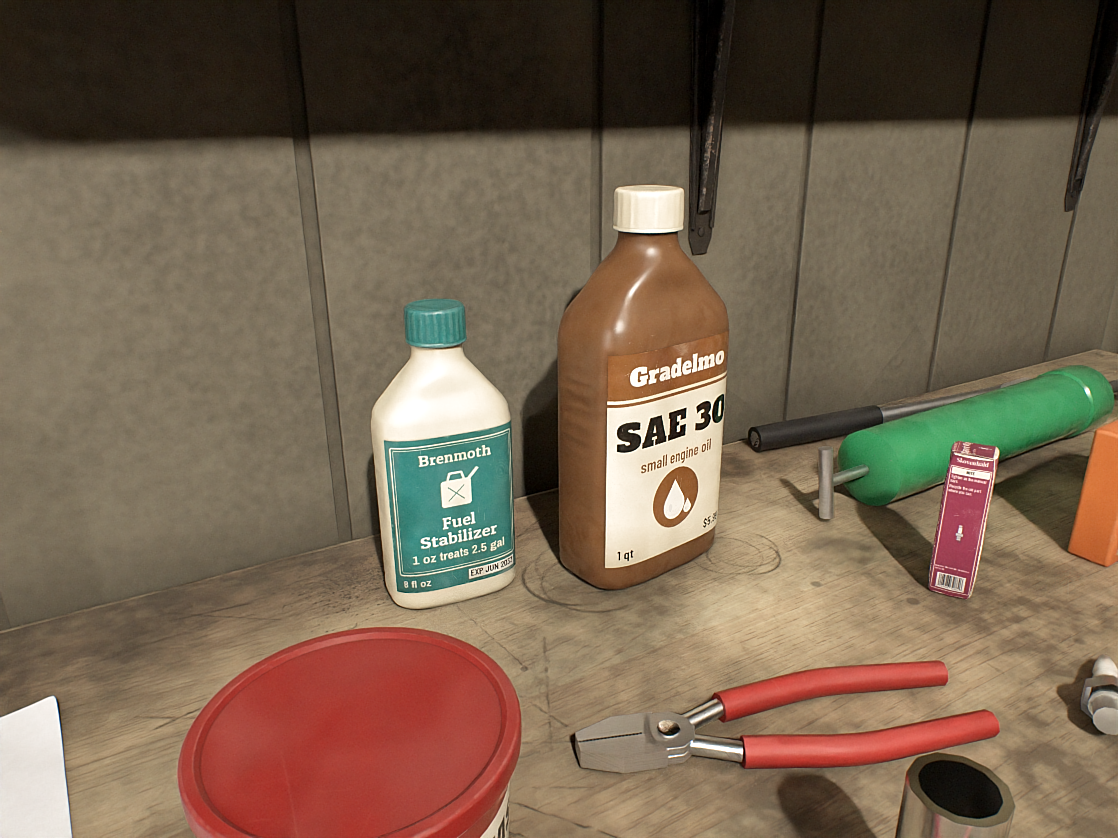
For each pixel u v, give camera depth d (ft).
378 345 1.793
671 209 1.497
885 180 2.420
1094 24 2.685
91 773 1.228
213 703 0.998
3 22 1.317
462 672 1.058
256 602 1.647
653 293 1.513
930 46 2.348
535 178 1.860
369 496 1.892
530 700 1.370
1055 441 2.387
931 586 1.656
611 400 1.513
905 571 1.735
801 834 1.115
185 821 1.144
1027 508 1.998
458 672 1.058
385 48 1.617
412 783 0.886
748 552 1.814
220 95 1.499
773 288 2.327
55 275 1.456
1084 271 3.094
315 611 1.616
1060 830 1.118
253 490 1.752
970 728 1.250
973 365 2.920
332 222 1.666
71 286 1.473
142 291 1.532
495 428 1.543
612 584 1.651
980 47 2.472
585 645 1.508
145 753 1.265
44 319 1.467
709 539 1.790
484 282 1.874
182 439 1.648
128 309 1.529
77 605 1.643
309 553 1.825
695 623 1.569
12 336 1.451
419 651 1.099
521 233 1.884
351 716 0.984
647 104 1.946
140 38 1.413
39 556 1.581
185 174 1.509
